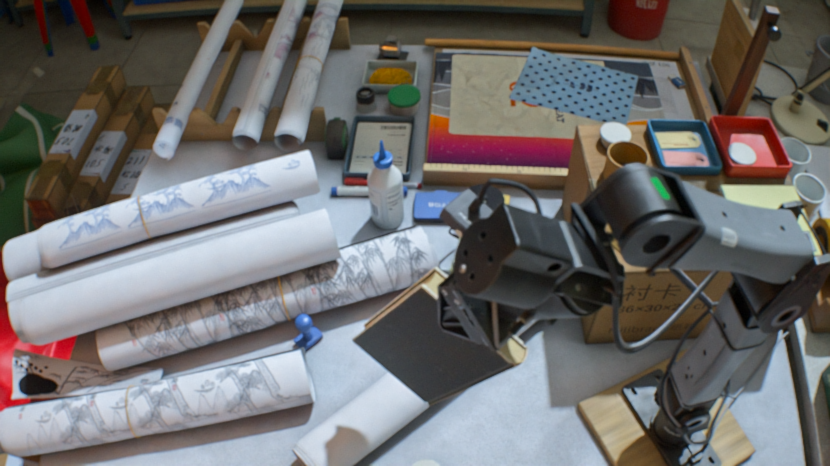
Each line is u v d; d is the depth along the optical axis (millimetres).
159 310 1014
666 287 930
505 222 490
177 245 1081
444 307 672
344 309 1116
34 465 1266
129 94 1816
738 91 1028
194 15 3099
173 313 1026
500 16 2968
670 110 1388
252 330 1059
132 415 927
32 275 1064
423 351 765
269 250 1017
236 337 1087
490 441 961
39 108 2724
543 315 566
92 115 1660
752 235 530
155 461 948
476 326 601
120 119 1747
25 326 945
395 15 2996
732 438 919
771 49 2826
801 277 569
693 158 1028
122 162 1724
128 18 2911
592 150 1050
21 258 1095
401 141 1349
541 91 1428
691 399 783
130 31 2991
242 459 952
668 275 907
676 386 812
